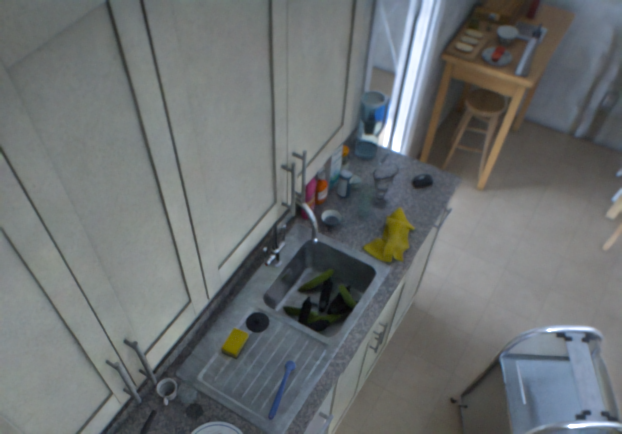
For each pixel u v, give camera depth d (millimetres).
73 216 689
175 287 1024
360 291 2089
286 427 1623
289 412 1649
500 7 3098
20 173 588
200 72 787
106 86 645
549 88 3548
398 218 2019
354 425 2624
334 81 1217
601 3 3040
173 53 709
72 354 837
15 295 674
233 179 1023
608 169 3509
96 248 769
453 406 2664
